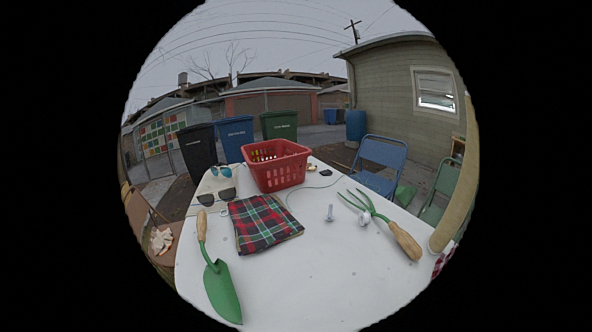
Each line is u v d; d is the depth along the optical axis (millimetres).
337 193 411
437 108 1452
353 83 3290
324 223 297
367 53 2553
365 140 1104
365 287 128
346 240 239
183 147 1590
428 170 1783
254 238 242
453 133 1221
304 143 4184
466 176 78
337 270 176
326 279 161
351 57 3092
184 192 1680
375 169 2146
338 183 468
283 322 80
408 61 1658
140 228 226
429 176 1594
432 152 1782
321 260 202
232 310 83
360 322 56
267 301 121
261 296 129
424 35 715
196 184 1859
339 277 161
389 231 232
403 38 1352
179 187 1820
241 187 477
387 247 195
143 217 315
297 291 143
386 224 255
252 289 140
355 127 3180
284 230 269
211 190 446
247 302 112
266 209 339
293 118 2231
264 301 120
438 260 88
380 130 3012
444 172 462
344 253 209
